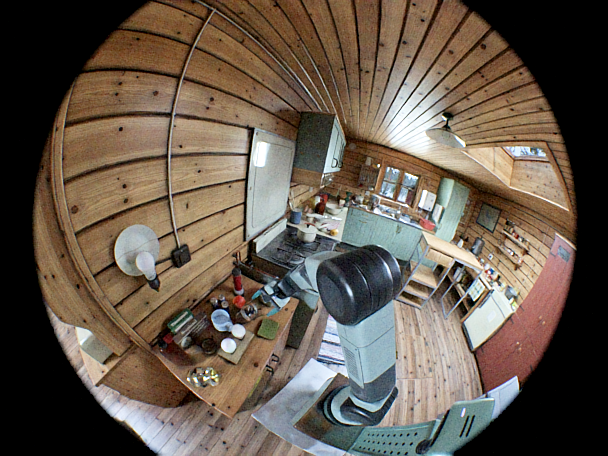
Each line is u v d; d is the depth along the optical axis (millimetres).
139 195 286
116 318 178
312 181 1346
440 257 1423
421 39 160
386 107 947
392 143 2142
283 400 362
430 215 2594
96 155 105
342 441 118
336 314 184
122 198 228
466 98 313
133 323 252
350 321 158
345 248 3024
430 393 535
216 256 740
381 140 2185
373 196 2983
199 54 224
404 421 353
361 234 2766
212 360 397
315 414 219
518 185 549
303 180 1368
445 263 1393
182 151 393
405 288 1769
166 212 405
